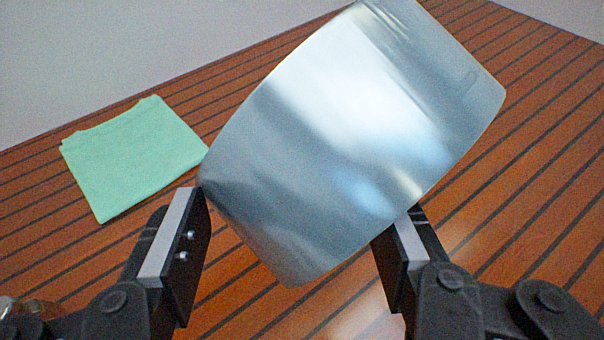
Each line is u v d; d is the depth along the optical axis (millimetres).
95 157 624
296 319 437
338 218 80
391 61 81
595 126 635
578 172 568
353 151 78
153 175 597
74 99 683
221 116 697
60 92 658
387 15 85
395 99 78
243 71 796
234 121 84
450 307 64
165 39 720
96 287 476
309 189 81
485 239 498
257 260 492
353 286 462
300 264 91
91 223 544
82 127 693
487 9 937
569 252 480
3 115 623
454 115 80
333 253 84
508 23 885
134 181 583
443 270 70
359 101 78
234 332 430
